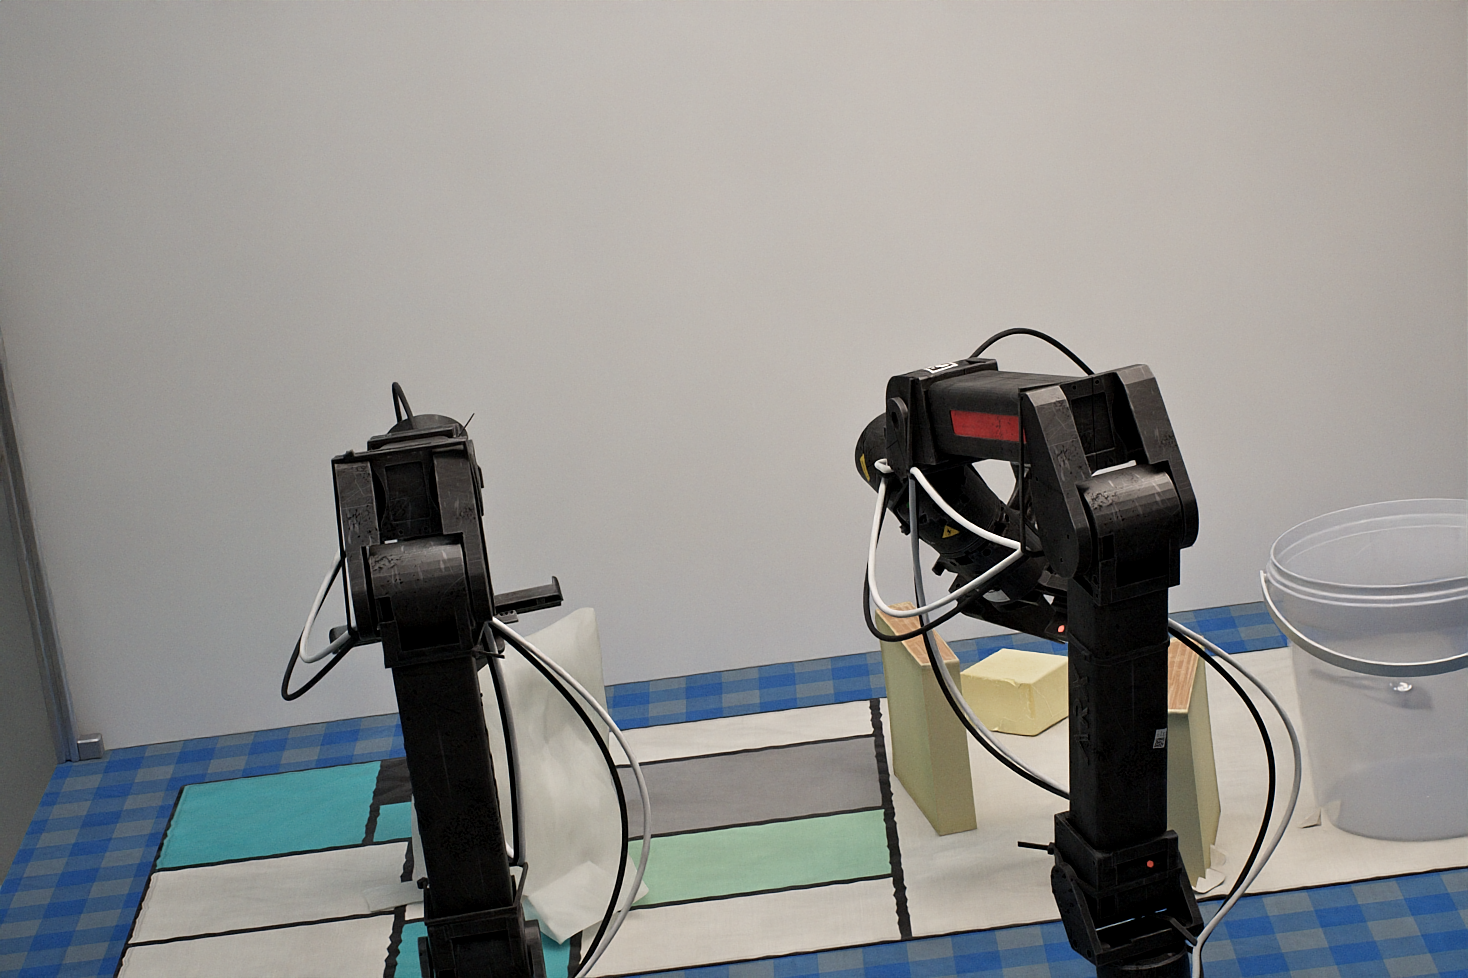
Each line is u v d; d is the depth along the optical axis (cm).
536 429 318.2
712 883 278.8
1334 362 317.0
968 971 257.7
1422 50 309.5
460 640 234.4
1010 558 234.6
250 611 322.7
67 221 312.9
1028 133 311.3
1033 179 312.4
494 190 312.4
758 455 319.0
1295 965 251.5
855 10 308.3
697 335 316.0
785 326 315.8
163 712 325.3
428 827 239.3
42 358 316.2
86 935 285.7
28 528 318.4
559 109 310.5
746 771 300.3
